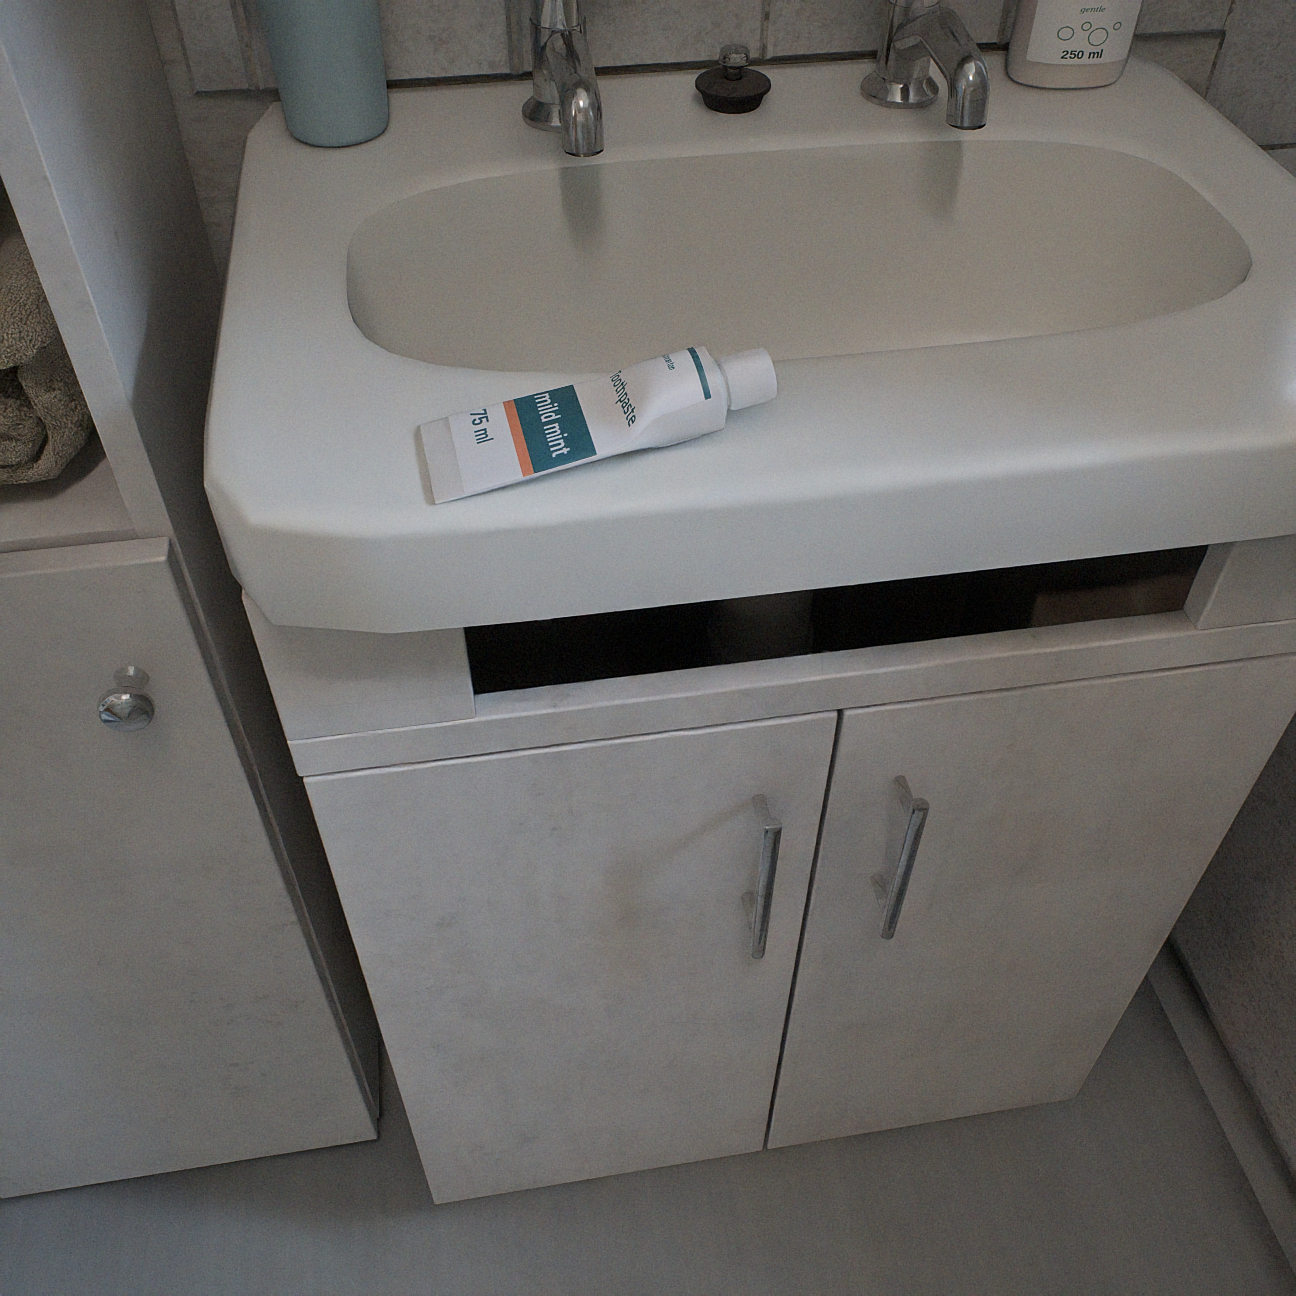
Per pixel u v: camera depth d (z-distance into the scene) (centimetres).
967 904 80.6
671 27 74.8
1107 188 70.8
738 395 48.8
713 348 75.9
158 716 67.8
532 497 47.6
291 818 84.5
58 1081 93.1
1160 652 65.3
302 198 64.4
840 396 52.3
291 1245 108.6
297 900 84.1
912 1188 112.2
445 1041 82.1
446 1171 96.6
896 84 72.0
